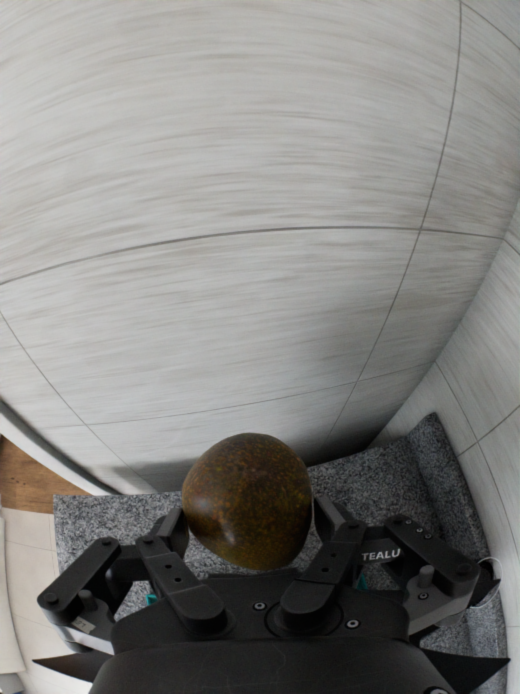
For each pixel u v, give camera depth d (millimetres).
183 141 121
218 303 207
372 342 289
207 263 181
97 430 301
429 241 204
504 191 172
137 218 146
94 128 100
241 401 314
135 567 87
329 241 188
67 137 97
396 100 116
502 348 243
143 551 88
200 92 103
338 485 371
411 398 431
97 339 202
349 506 350
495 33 56
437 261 223
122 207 138
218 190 147
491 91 101
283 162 141
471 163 151
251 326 232
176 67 89
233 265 186
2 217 111
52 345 193
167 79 93
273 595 65
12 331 171
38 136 89
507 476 225
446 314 287
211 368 260
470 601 73
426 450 363
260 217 165
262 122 122
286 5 69
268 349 258
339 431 462
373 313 255
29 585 642
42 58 56
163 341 222
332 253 196
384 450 404
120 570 84
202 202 150
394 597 158
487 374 269
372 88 111
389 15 70
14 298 152
